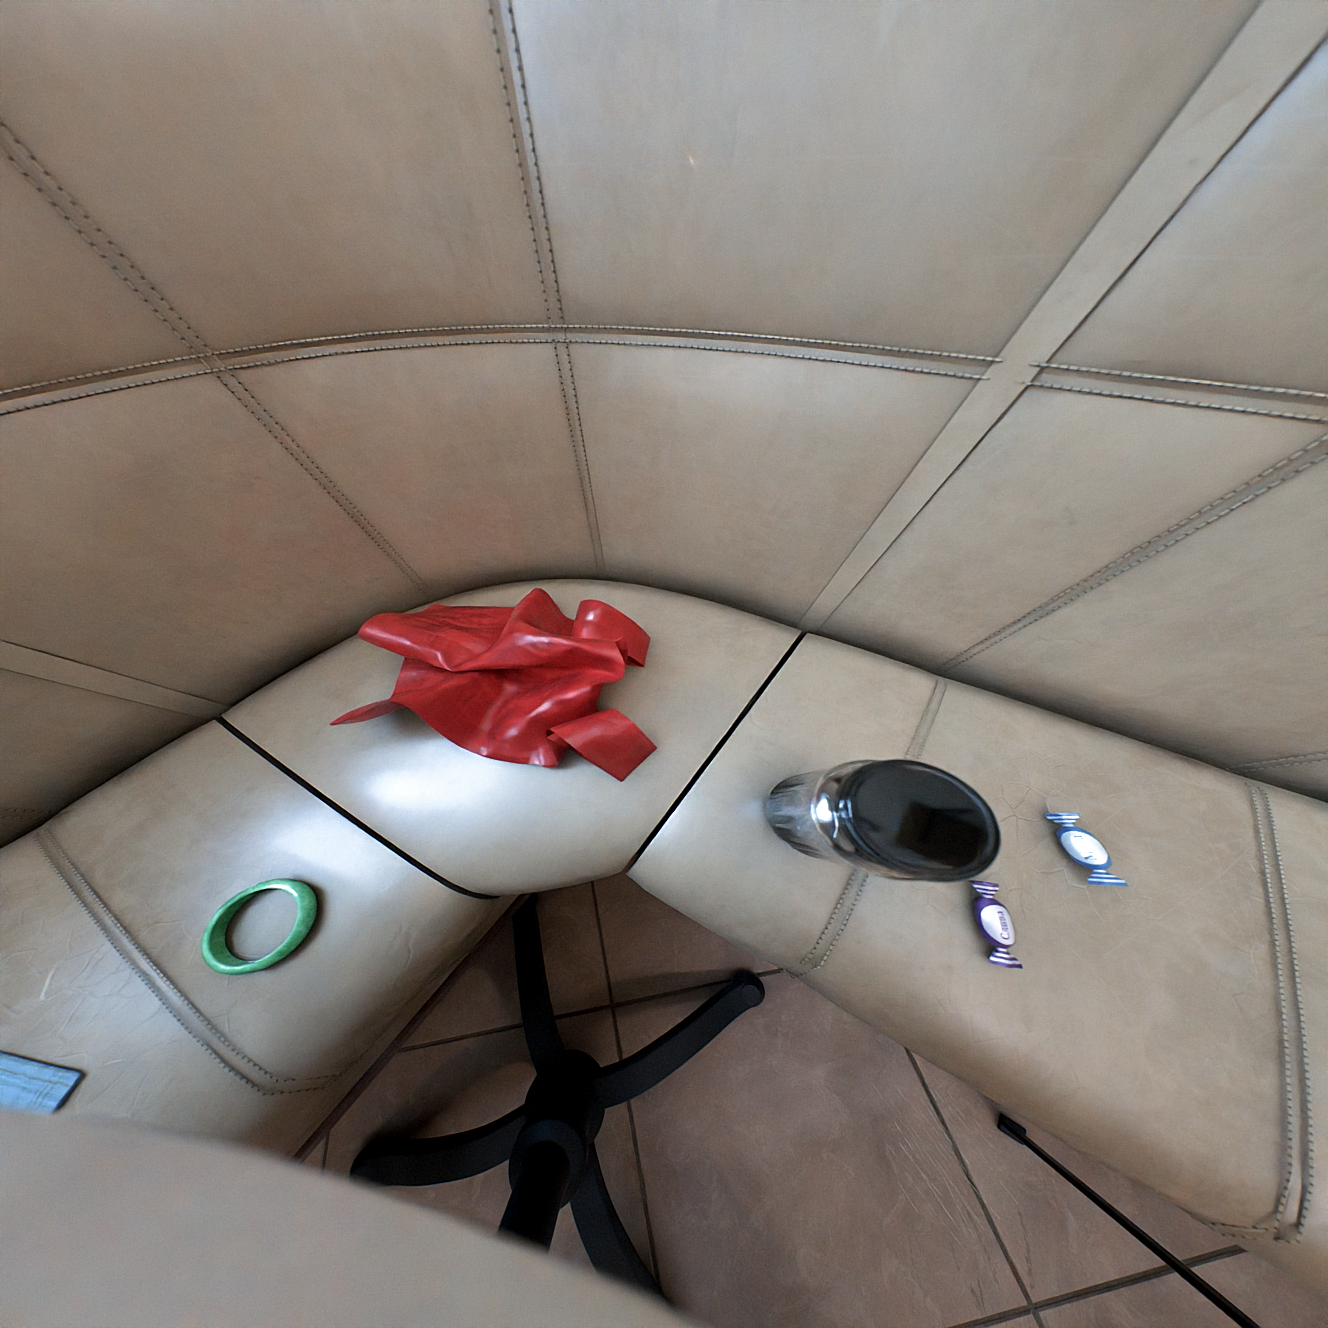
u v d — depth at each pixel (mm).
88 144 178
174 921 264
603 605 344
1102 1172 457
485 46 172
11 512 237
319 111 185
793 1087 505
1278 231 140
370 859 288
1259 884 264
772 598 416
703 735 338
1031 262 171
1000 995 232
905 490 271
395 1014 266
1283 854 275
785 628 420
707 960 585
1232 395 177
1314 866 267
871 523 303
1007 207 162
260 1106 223
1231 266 150
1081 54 132
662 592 455
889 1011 237
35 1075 220
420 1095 510
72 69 164
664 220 204
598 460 344
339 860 285
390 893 274
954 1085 502
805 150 170
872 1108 492
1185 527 220
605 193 202
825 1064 516
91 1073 222
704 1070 516
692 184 190
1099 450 208
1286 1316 399
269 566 345
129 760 354
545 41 168
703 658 387
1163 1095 207
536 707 309
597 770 320
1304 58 119
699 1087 507
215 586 327
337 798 317
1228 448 187
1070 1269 419
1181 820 286
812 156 171
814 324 220
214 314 233
